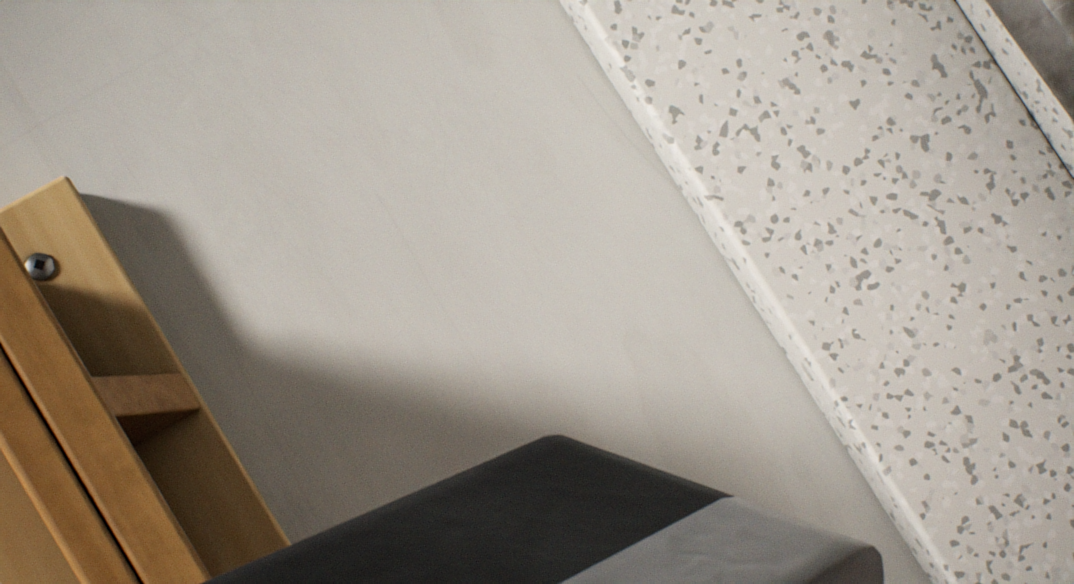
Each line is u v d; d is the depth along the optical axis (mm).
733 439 818
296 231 812
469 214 822
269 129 818
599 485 56
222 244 807
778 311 814
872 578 56
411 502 53
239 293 804
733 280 831
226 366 798
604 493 55
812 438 822
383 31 832
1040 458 815
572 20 840
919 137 835
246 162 815
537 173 829
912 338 818
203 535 770
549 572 51
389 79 829
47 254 783
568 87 838
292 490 792
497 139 830
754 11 836
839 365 812
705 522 55
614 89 840
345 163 820
